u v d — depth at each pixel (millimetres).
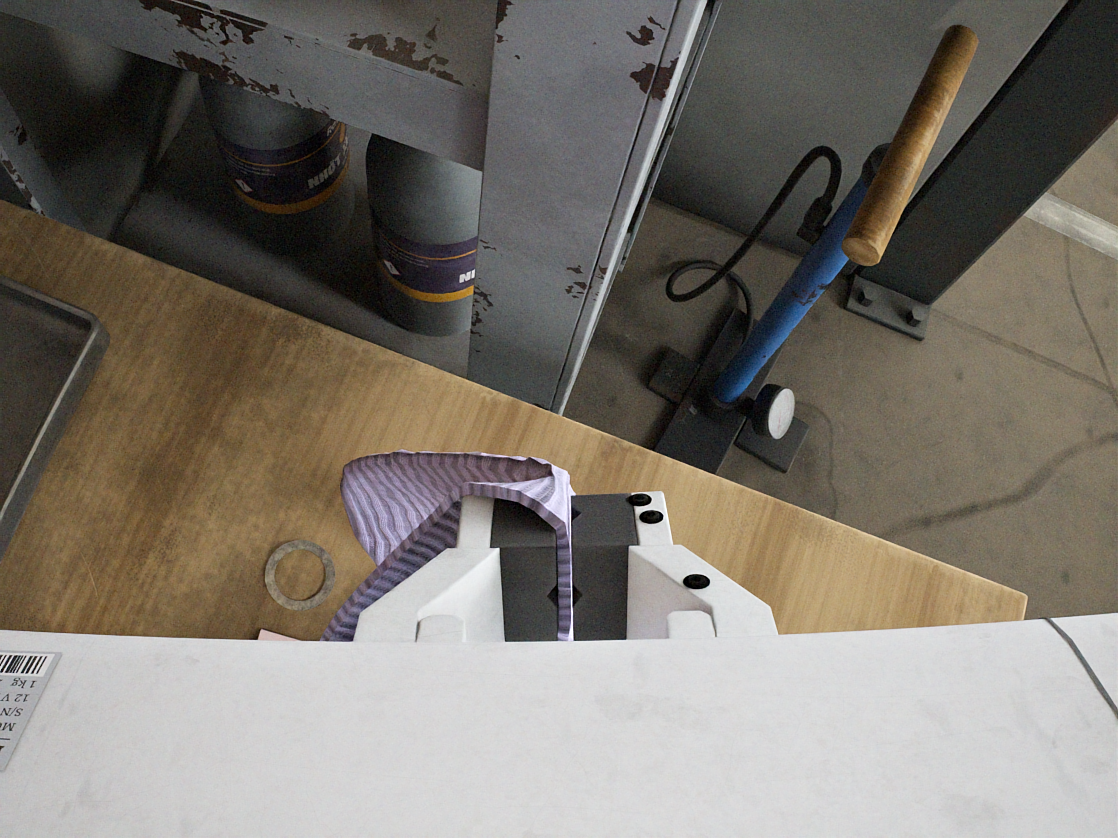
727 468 1204
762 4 936
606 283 424
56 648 108
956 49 702
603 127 284
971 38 710
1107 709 97
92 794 89
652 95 264
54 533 337
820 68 987
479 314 432
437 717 100
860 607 362
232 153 591
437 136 328
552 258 365
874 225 639
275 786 91
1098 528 1235
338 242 716
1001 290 1336
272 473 354
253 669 106
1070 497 1245
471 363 487
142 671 105
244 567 342
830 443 1230
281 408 362
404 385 371
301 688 104
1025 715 97
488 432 368
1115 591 1209
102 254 374
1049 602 1194
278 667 106
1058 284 1353
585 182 313
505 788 91
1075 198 1409
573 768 94
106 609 331
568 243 351
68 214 626
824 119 1054
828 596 362
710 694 102
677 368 1226
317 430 361
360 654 109
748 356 1056
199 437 355
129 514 343
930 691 101
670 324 1258
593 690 103
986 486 1236
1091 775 89
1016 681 101
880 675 104
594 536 146
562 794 91
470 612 139
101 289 369
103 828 85
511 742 97
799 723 98
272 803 89
